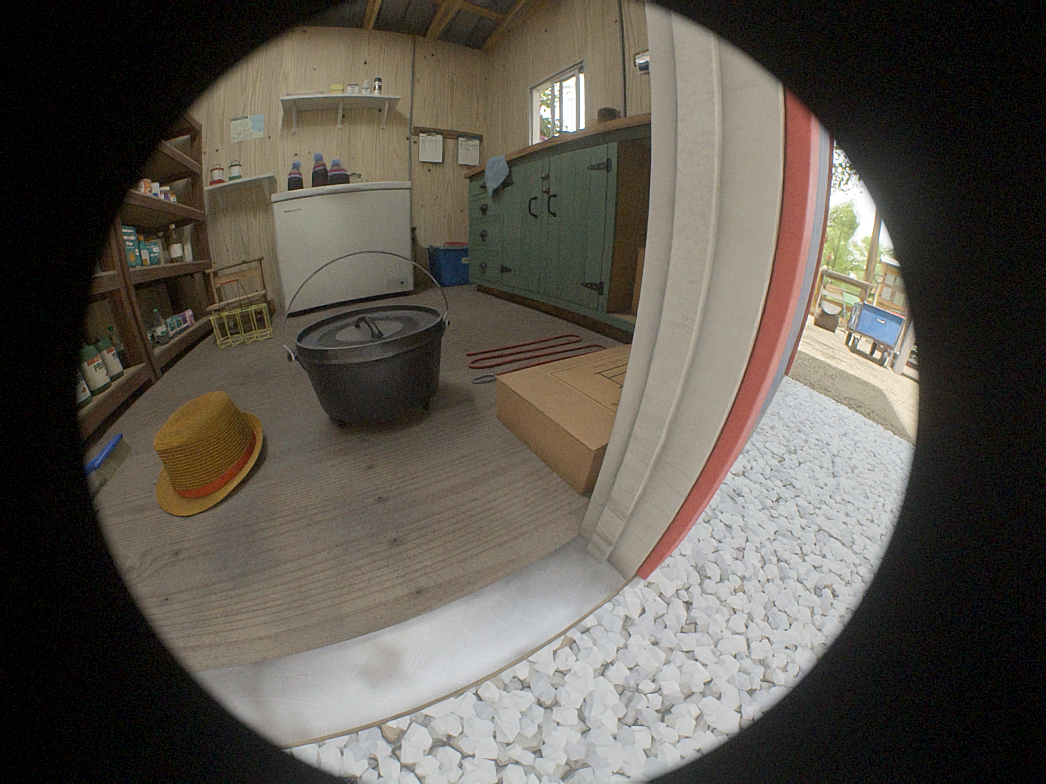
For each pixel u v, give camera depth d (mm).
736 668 167
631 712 161
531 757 131
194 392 711
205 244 1333
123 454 370
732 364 164
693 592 273
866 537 239
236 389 738
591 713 165
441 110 1836
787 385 842
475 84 1809
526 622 263
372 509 409
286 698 143
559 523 399
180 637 147
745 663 168
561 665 220
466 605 282
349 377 468
